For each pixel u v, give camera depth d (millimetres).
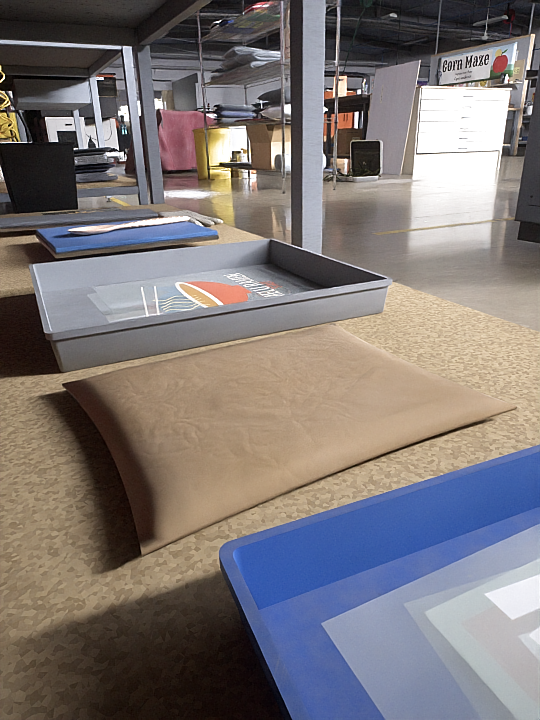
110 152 11542
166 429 362
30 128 15333
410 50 23048
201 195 4087
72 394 438
